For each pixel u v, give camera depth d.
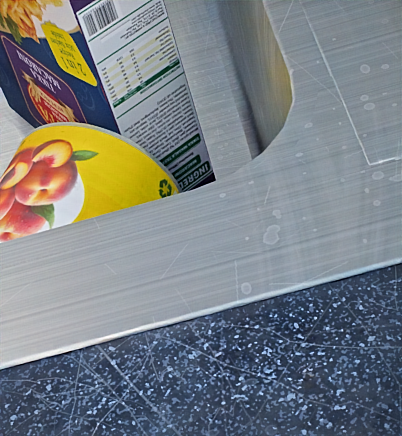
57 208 0.377
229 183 0.263
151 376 0.232
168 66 0.414
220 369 0.228
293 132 0.270
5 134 0.531
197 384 0.227
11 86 0.511
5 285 0.258
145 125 0.423
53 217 0.374
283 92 0.317
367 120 0.265
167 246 0.254
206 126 0.497
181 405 0.225
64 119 0.469
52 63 0.431
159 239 0.256
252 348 0.230
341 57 0.284
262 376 0.224
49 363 0.241
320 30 0.294
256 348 0.230
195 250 0.250
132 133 0.421
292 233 0.246
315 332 0.228
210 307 0.238
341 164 0.258
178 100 0.427
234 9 0.441
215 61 0.528
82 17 0.377
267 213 0.253
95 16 0.380
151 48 0.404
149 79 0.412
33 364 0.242
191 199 0.263
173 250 0.252
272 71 0.336
